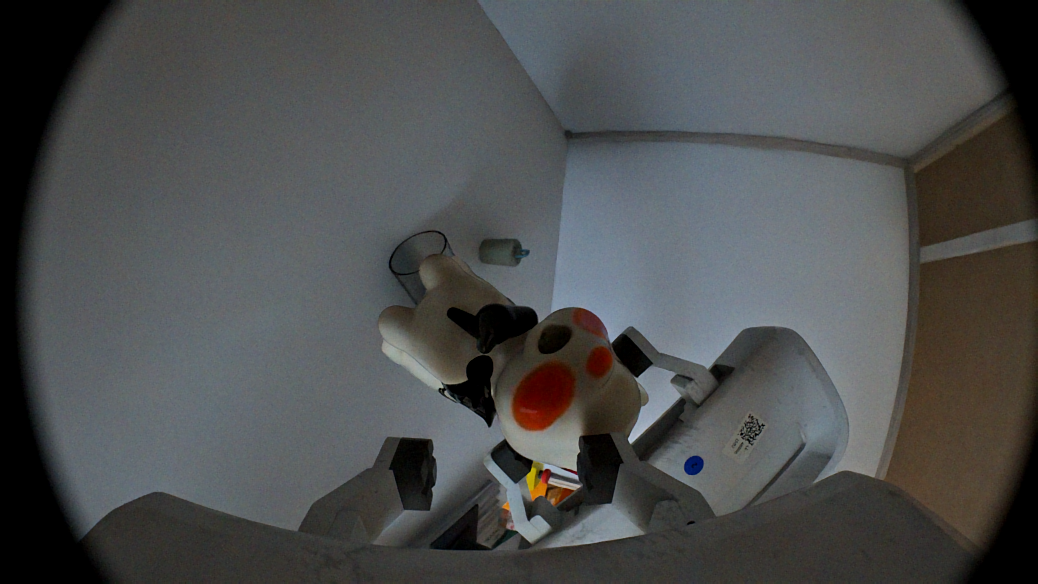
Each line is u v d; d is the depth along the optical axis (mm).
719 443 120
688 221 762
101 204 97
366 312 328
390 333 133
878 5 219
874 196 568
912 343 508
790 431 119
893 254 549
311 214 253
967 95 252
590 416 107
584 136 853
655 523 67
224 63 148
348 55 247
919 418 1073
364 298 324
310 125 233
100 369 102
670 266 777
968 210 818
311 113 231
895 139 465
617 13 408
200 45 127
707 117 658
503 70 518
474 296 134
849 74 366
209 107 149
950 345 933
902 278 537
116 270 111
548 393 101
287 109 208
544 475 756
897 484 1100
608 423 108
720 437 120
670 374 767
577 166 874
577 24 447
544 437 109
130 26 80
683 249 766
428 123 376
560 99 696
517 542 141
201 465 162
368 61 271
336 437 294
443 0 343
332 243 279
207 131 153
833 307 616
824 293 627
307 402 263
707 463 119
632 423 113
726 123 661
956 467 730
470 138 464
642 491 79
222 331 186
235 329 197
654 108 672
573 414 107
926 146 427
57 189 71
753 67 450
